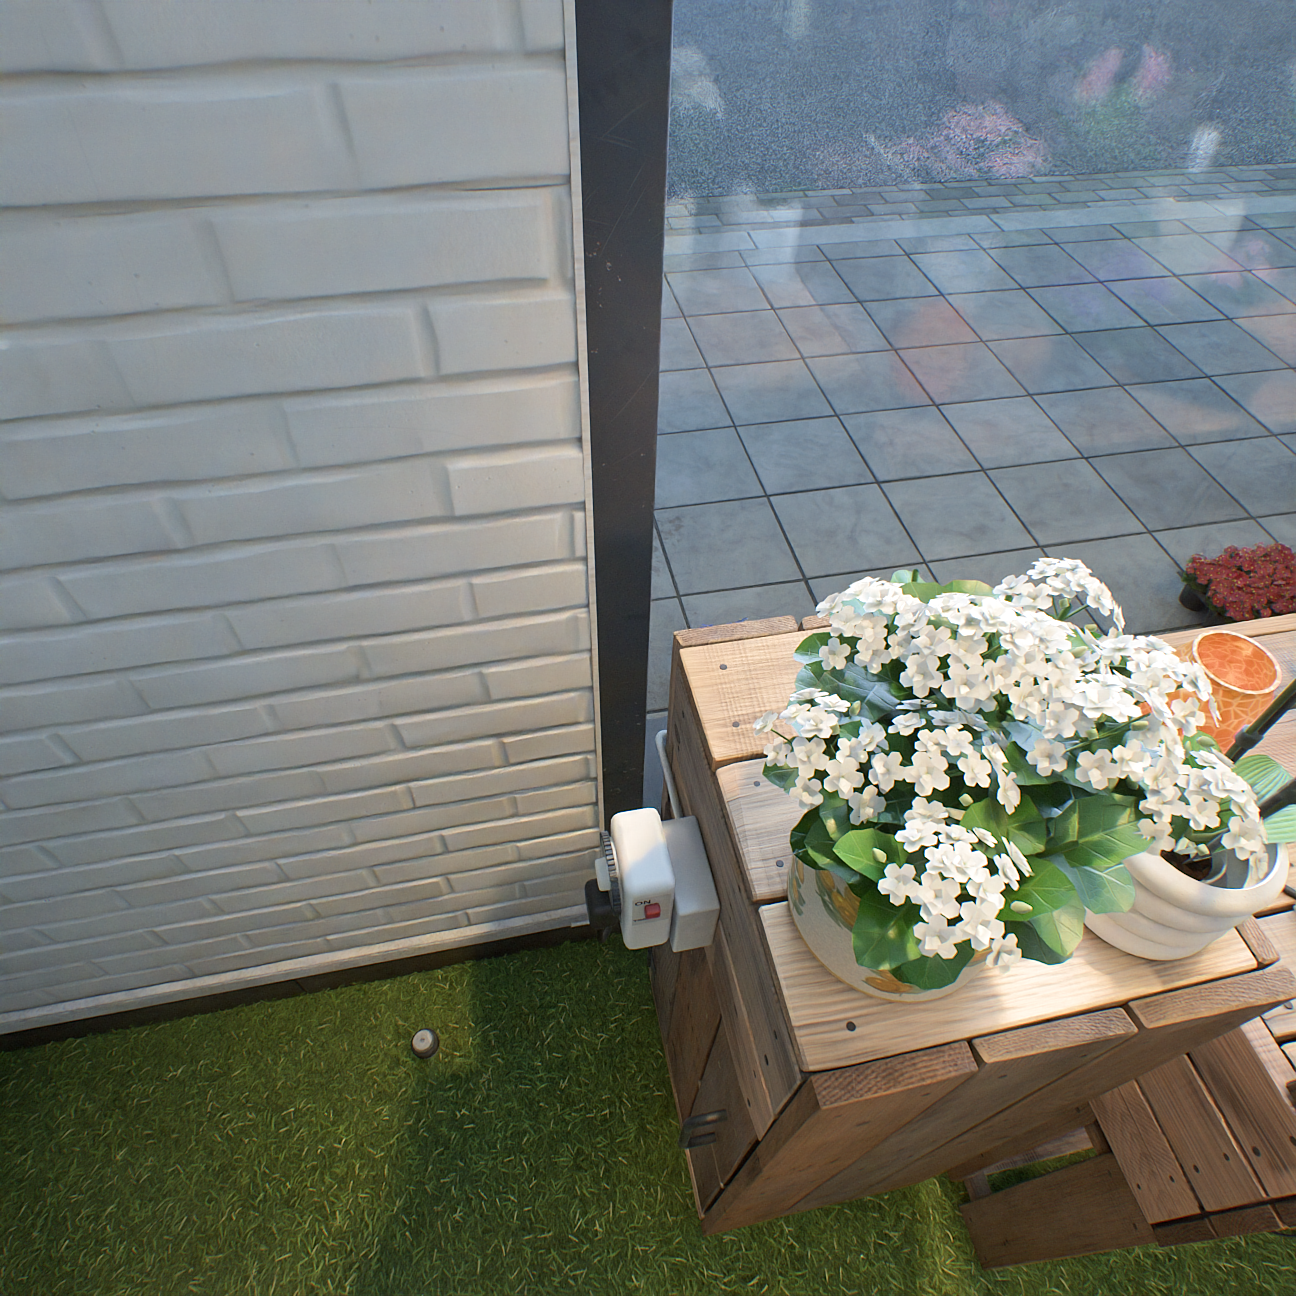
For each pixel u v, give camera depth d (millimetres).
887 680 391
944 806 355
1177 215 3322
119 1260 1101
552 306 554
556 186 499
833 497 2144
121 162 440
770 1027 549
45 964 1109
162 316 509
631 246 556
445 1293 1098
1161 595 1943
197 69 420
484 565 720
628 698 955
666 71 482
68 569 638
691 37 4742
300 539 662
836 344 2625
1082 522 2103
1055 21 5163
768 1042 562
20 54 398
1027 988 511
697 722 651
